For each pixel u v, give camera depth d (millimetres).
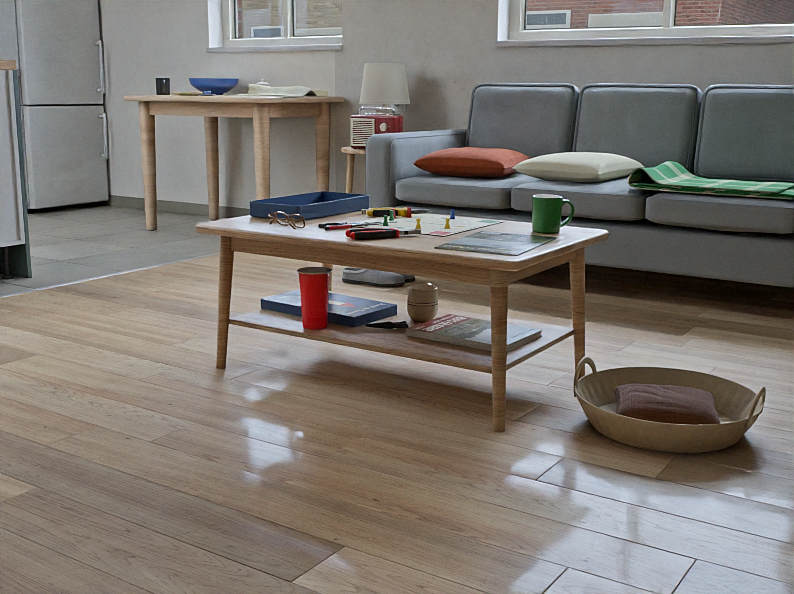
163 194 6063
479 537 1689
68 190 6038
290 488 1888
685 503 1833
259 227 2542
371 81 4673
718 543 1671
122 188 6270
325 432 2199
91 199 6200
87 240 4917
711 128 3833
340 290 3752
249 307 3444
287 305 2727
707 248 3345
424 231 2477
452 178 3950
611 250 3546
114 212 6026
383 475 1957
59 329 3107
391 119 4473
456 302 3557
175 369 2678
